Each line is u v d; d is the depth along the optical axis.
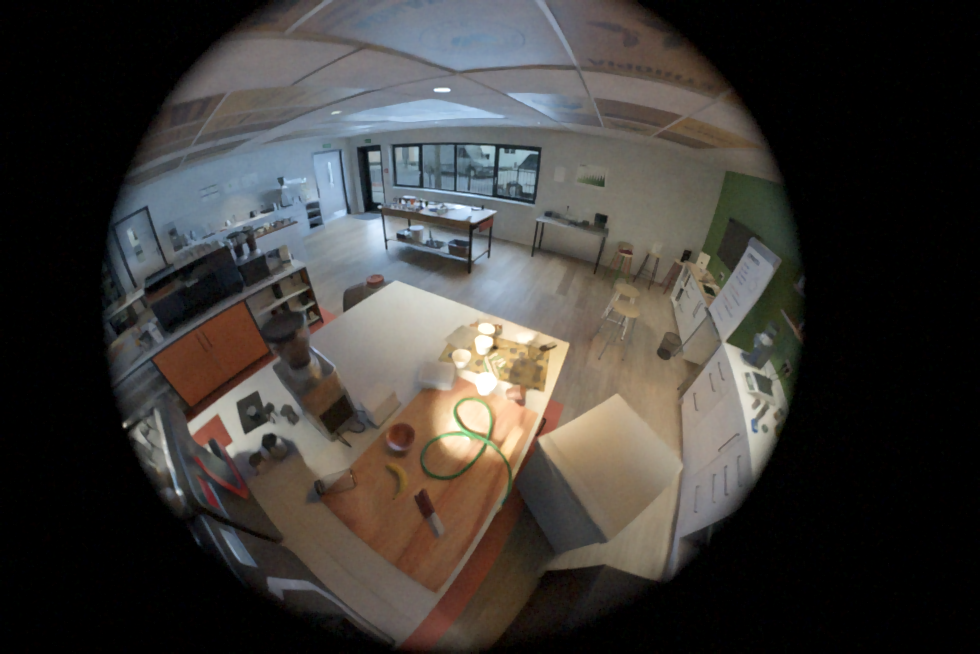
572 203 4.683
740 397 1.147
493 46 0.697
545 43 0.611
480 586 1.081
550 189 4.789
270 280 2.485
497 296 3.878
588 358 2.786
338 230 6.619
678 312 3.247
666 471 0.923
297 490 0.889
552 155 4.423
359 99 1.571
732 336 2.098
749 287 1.553
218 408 1.167
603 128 2.682
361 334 1.801
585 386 2.455
